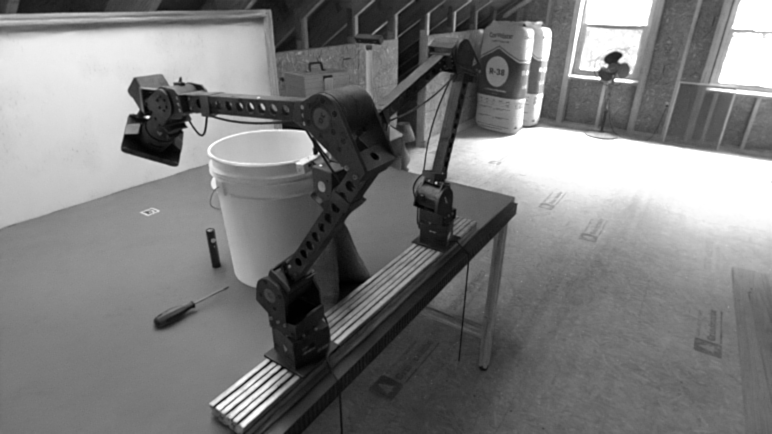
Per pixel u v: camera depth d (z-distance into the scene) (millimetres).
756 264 3059
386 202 1733
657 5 5275
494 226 1569
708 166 4858
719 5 5080
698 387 2080
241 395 852
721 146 5411
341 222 762
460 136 5787
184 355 987
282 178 1076
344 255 1172
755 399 1973
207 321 1090
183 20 1843
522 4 6074
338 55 3713
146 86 892
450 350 2278
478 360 2217
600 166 4815
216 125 2096
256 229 1127
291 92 3079
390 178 1962
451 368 2167
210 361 971
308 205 1148
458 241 1437
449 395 2020
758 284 2775
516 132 5993
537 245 3257
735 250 3227
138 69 1744
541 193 4127
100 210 1638
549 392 2043
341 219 746
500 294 2713
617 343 2339
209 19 1937
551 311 2572
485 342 2094
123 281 1237
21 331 1050
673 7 5312
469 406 1967
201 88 872
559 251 3184
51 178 1593
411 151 5201
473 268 2970
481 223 1581
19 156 1497
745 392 2011
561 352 2275
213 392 896
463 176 4495
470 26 5731
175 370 947
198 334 1048
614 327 2453
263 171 1056
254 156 1315
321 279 1168
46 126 1541
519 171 4645
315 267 1160
